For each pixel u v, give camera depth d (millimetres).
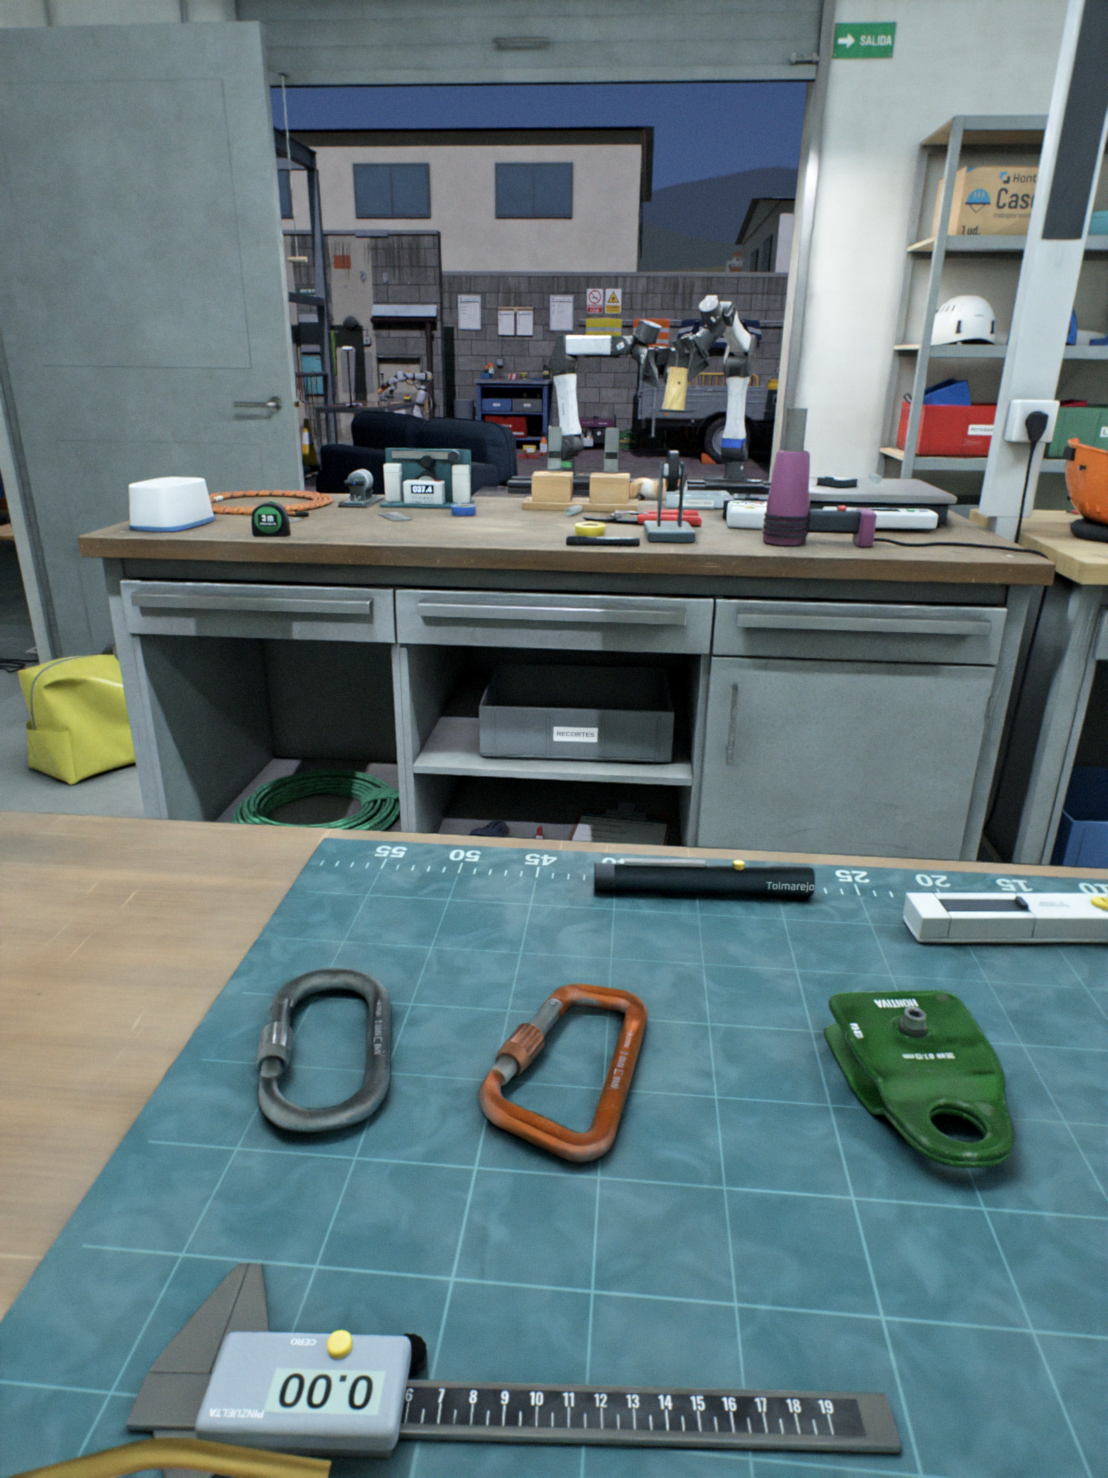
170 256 2998
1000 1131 387
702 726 1863
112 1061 443
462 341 13156
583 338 3119
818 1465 282
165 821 670
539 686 2225
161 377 3145
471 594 1787
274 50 3316
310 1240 351
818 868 612
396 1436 280
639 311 12812
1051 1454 285
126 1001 484
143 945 530
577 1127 404
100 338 3120
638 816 2310
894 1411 297
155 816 2059
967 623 1690
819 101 3216
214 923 551
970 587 1728
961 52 3165
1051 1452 286
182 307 3051
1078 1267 344
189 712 2130
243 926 549
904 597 1746
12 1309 325
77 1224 357
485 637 1816
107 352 3134
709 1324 323
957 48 3162
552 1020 455
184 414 3181
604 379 13175
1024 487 1868
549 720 1941
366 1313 325
